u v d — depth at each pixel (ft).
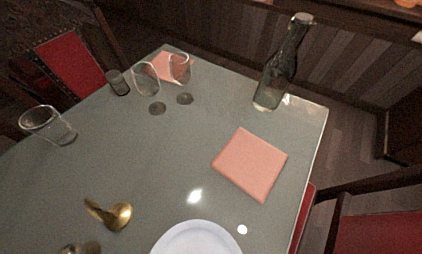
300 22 1.191
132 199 1.369
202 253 1.169
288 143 1.692
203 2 5.487
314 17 4.238
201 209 1.338
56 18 1.953
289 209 1.356
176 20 6.557
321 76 5.130
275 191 1.430
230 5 5.103
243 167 1.515
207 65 2.365
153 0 6.500
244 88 2.122
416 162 3.716
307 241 3.294
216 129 1.765
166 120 1.815
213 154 1.604
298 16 1.203
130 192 1.399
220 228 1.203
